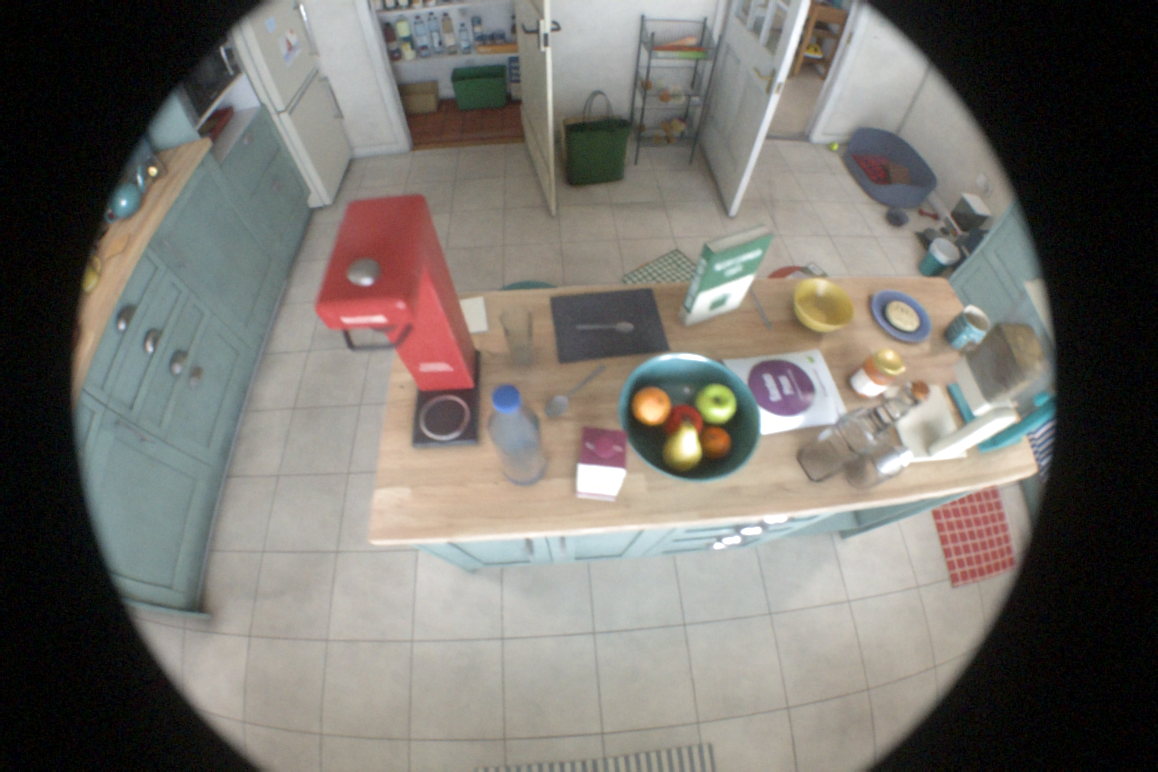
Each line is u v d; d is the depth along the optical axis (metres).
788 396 0.855
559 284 2.281
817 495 0.809
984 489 1.687
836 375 0.942
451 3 2.566
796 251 2.403
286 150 2.200
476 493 0.820
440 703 1.367
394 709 1.353
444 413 0.878
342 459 1.806
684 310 0.980
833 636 1.447
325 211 2.620
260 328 2.083
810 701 1.343
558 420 0.894
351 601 1.528
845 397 0.915
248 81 1.830
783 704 1.345
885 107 2.709
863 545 1.605
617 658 1.439
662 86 2.519
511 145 2.930
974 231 2.142
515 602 1.534
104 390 1.118
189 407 1.522
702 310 0.975
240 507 1.697
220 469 1.737
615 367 0.957
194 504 1.495
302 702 1.348
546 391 0.928
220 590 1.528
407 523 0.792
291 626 1.476
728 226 2.502
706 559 1.600
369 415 1.909
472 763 1.275
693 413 0.816
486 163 2.826
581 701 1.373
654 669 1.419
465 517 0.798
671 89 2.488
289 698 1.352
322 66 2.335
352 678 1.398
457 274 2.323
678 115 2.817
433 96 3.067
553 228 2.495
